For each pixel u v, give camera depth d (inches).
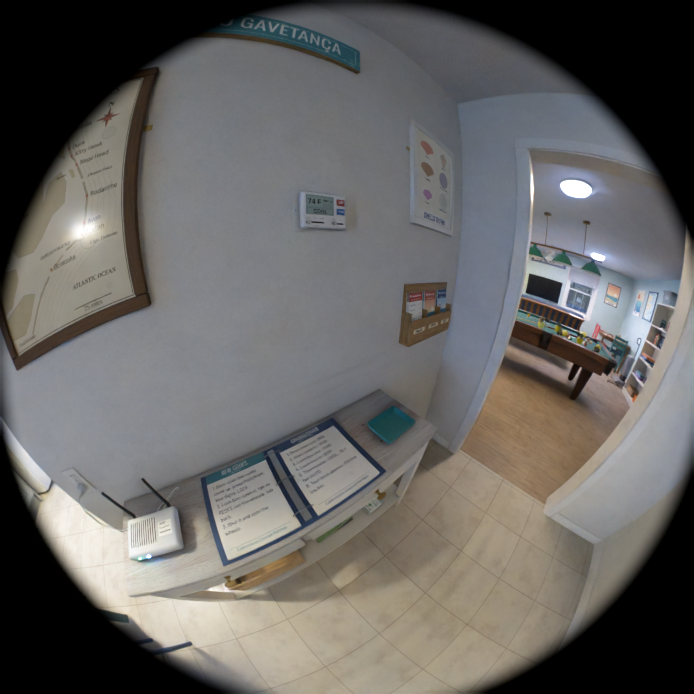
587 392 69.47
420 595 20.83
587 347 58.64
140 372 11.43
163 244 9.57
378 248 23.29
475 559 25.37
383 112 13.61
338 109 11.22
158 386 12.97
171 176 7.29
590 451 38.92
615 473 14.01
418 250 28.19
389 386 37.78
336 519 18.01
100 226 4.90
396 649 10.43
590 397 65.24
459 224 33.15
